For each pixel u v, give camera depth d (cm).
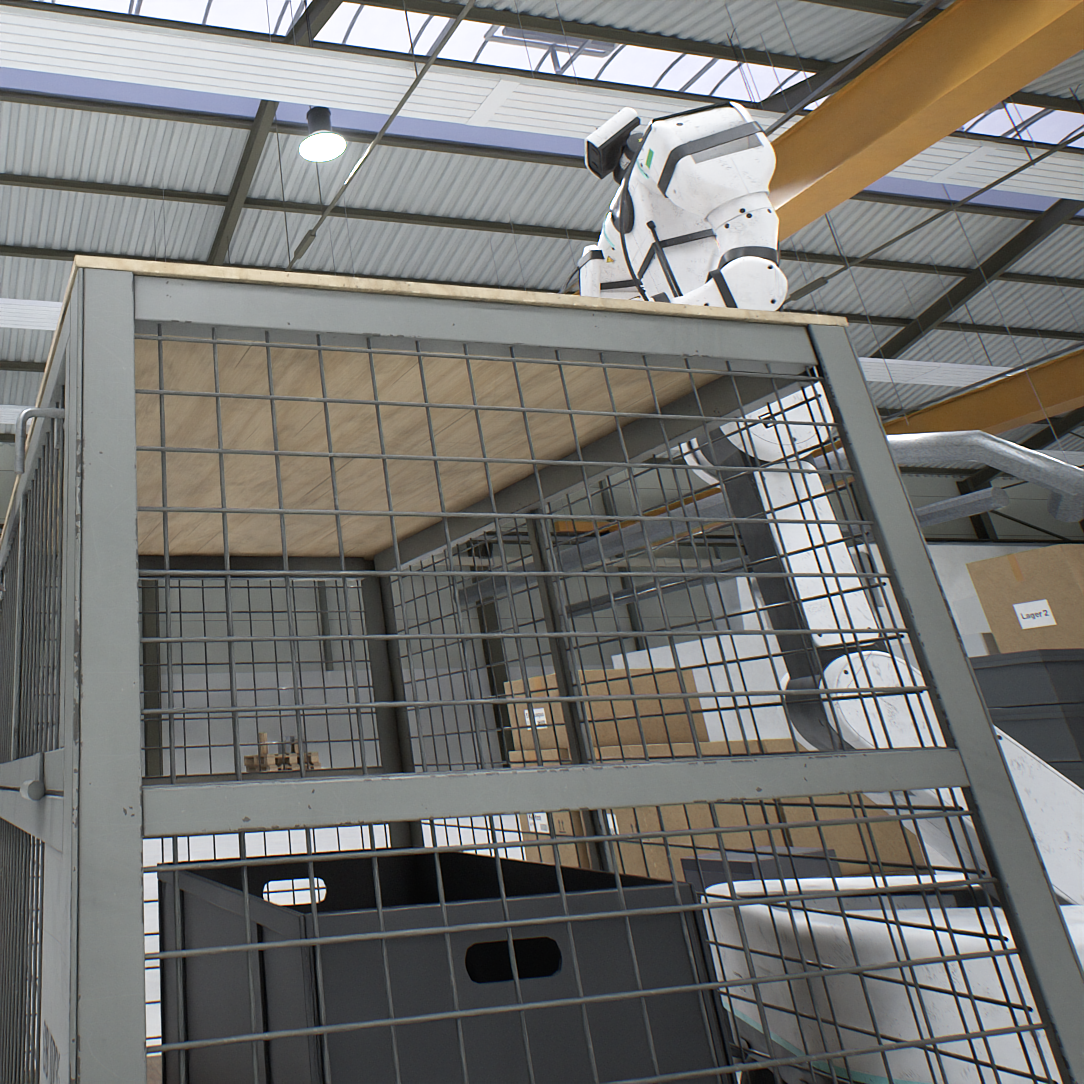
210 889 107.0
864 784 79.9
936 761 82.5
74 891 63.2
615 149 178.2
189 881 115.8
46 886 79.8
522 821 386.5
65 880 66.0
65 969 63.2
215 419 121.1
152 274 85.1
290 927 82.7
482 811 71.6
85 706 68.2
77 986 61.1
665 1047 83.9
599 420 127.8
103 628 70.8
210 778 182.4
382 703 74.0
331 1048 77.9
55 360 97.9
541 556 150.6
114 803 66.0
